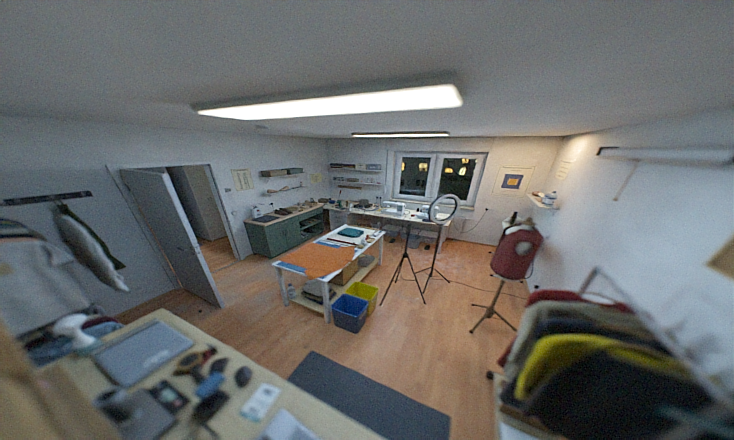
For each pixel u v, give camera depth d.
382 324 2.250
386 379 1.715
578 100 0.881
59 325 1.080
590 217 1.856
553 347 0.886
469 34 0.384
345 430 0.872
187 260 2.266
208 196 3.910
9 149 1.568
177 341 1.225
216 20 0.349
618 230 1.483
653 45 0.417
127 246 2.251
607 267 1.494
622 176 1.588
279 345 1.999
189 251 2.125
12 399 0.331
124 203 2.156
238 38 0.406
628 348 0.797
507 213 3.734
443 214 4.025
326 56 0.482
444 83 0.579
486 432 1.400
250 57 0.492
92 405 0.643
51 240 1.822
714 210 0.940
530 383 1.005
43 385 0.418
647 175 1.359
